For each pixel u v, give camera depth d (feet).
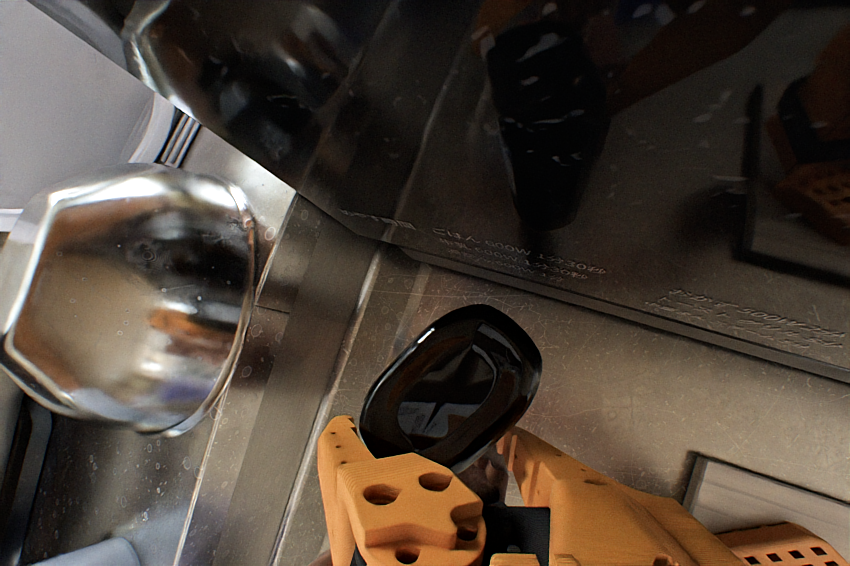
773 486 0.452
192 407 0.494
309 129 0.292
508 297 0.756
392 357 0.809
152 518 0.506
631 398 0.611
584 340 0.674
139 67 0.251
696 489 0.500
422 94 0.195
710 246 0.231
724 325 0.408
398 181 0.355
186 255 0.442
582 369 0.661
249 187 0.602
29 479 0.677
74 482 0.626
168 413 0.470
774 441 0.494
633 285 0.401
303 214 0.578
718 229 0.205
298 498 0.796
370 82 0.198
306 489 0.797
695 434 0.550
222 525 0.558
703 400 0.559
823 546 0.370
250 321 0.515
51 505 0.647
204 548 0.524
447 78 0.173
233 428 0.540
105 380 0.380
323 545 0.744
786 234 0.175
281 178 0.485
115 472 0.573
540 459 0.275
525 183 0.262
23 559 0.653
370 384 0.807
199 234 0.468
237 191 0.600
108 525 0.549
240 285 0.517
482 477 0.604
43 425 0.699
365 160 0.326
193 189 0.506
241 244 0.538
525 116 0.182
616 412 0.615
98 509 0.571
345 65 0.187
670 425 0.571
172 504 0.495
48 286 0.340
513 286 0.718
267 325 0.567
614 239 0.295
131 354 0.388
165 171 0.498
